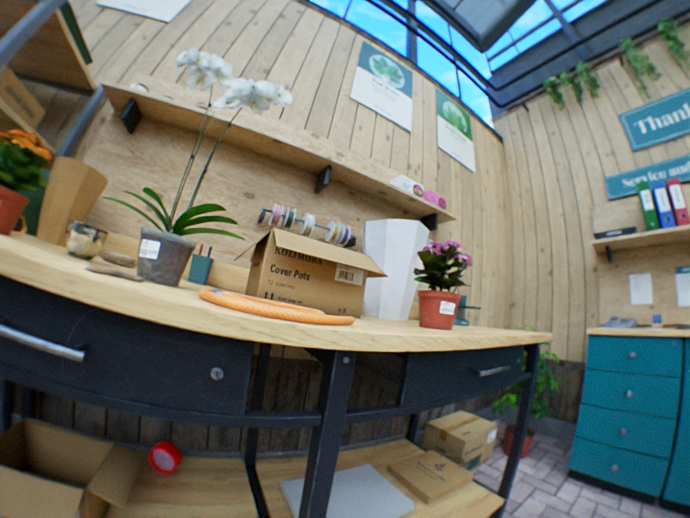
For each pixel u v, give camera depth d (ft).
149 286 0.972
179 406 0.814
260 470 2.304
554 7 5.882
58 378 0.572
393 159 4.803
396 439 3.839
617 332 2.687
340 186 4.013
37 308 0.578
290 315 1.044
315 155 3.307
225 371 0.948
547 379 3.833
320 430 1.102
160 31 2.817
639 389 2.091
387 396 3.900
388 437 3.804
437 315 2.011
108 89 2.044
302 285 1.969
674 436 1.424
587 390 2.833
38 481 0.598
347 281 2.196
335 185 3.970
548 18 6.340
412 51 6.133
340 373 1.190
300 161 3.517
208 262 2.553
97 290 0.642
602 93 4.584
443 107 6.139
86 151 2.227
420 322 2.139
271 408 2.968
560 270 5.339
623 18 3.434
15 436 0.796
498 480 2.838
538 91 6.188
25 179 0.828
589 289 4.508
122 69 2.500
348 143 4.319
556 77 5.712
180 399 0.824
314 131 4.007
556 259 5.513
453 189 5.660
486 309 5.682
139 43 2.633
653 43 2.995
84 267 0.821
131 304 0.700
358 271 2.273
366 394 3.715
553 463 2.997
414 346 1.288
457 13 8.742
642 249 3.472
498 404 4.310
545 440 3.944
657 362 1.991
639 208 3.638
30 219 1.477
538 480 2.611
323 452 1.058
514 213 7.087
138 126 2.577
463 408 4.846
